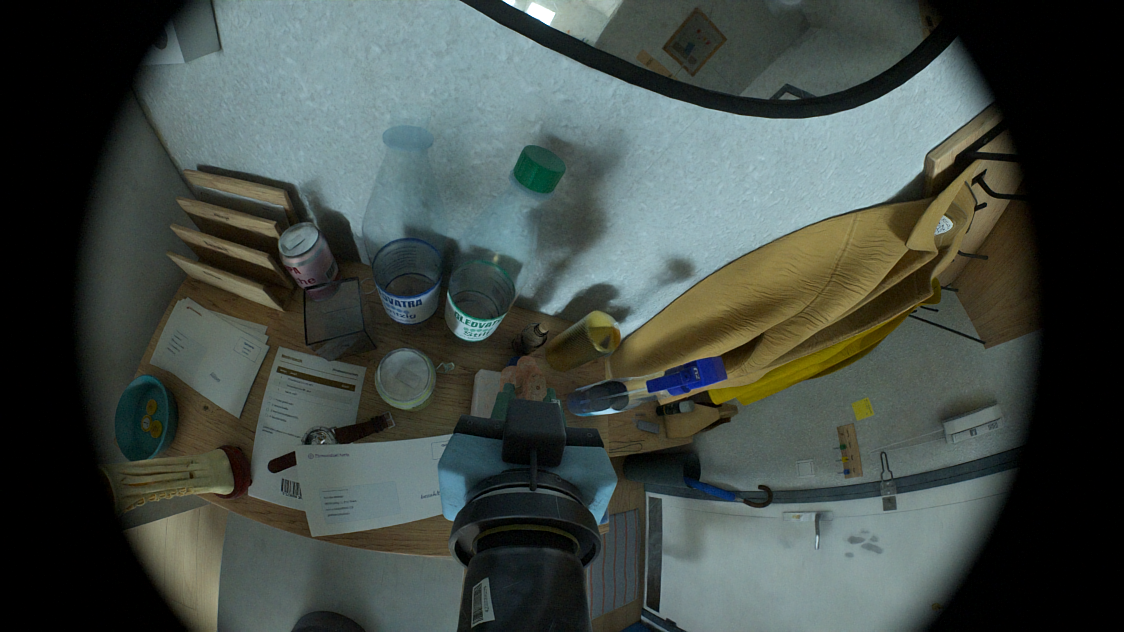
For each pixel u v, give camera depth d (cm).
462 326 27.5
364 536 16.1
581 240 28.5
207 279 13.1
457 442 10.9
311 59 7.2
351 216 23.1
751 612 38.3
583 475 10.2
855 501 32.5
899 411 30.1
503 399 18.4
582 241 28.6
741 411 93.1
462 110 14.7
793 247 24.3
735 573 56.3
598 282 36.2
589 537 7.6
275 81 7.0
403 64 10.3
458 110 14.6
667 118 14.8
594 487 9.9
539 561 5.5
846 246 19.0
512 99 14.2
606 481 10.1
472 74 12.1
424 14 7.5
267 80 6.5
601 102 14.3
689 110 13.8
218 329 14.1
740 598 46.5
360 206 22.0
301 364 21.0
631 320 47.7
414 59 10.2
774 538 52.2
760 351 30.2
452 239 28.3
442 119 15.1
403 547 17.8
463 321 26.3
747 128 13.7
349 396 23.3
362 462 17.8
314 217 22.0
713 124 14.3
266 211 16.5
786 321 27.2
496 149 18.1
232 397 13.1
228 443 10.8
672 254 29.7
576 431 14.2
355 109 12.4
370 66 9.7
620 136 16.8
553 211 24.6
